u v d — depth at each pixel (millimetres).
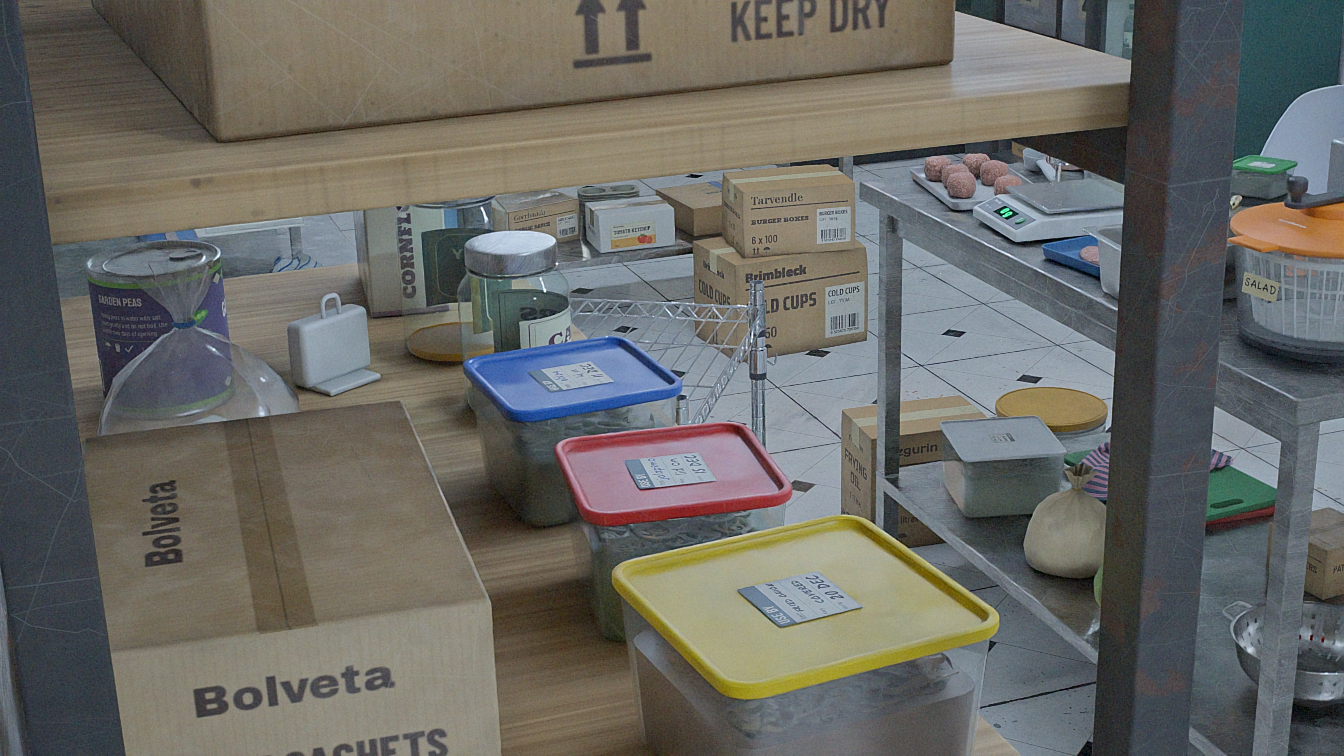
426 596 789
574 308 6008
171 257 1443
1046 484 3780
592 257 5652
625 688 1015
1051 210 3349
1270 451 4714
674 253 5726
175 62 720
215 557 831
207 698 764
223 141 658
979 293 6042
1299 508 2683
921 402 4320
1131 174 725
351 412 1001
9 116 555
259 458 942
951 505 3858
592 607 1108
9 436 585
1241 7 690
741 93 717
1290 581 2721
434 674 788
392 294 1649
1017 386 5213
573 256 5668
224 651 759
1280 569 2722
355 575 810
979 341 5588
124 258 1450
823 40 735
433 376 1504
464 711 798
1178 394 736
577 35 695
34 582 602
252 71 653
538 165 649
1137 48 709
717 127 668
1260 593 3440
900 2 744
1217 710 3047
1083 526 3484
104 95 751
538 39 690
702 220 5832
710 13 713
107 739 628
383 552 832
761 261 5390
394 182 634
